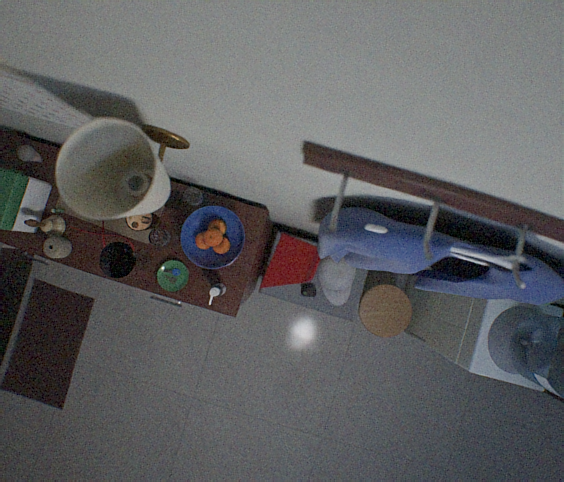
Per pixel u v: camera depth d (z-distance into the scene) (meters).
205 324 2.165
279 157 0.627
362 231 0.706
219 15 0.277
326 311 1.748
